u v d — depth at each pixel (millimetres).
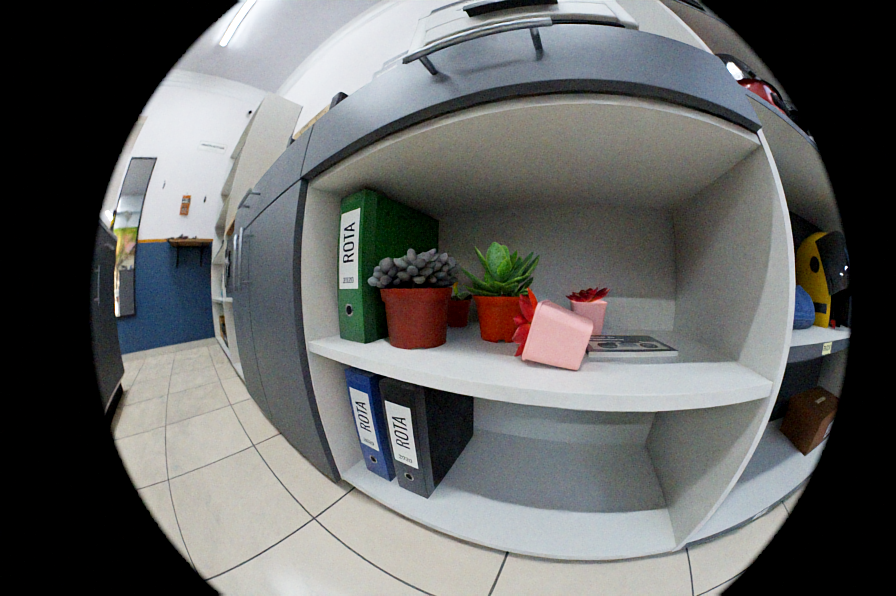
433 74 179
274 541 165
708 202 218
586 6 84
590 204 436
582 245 462
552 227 484
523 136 225
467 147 257
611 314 451
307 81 990
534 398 197
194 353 954
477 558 256
